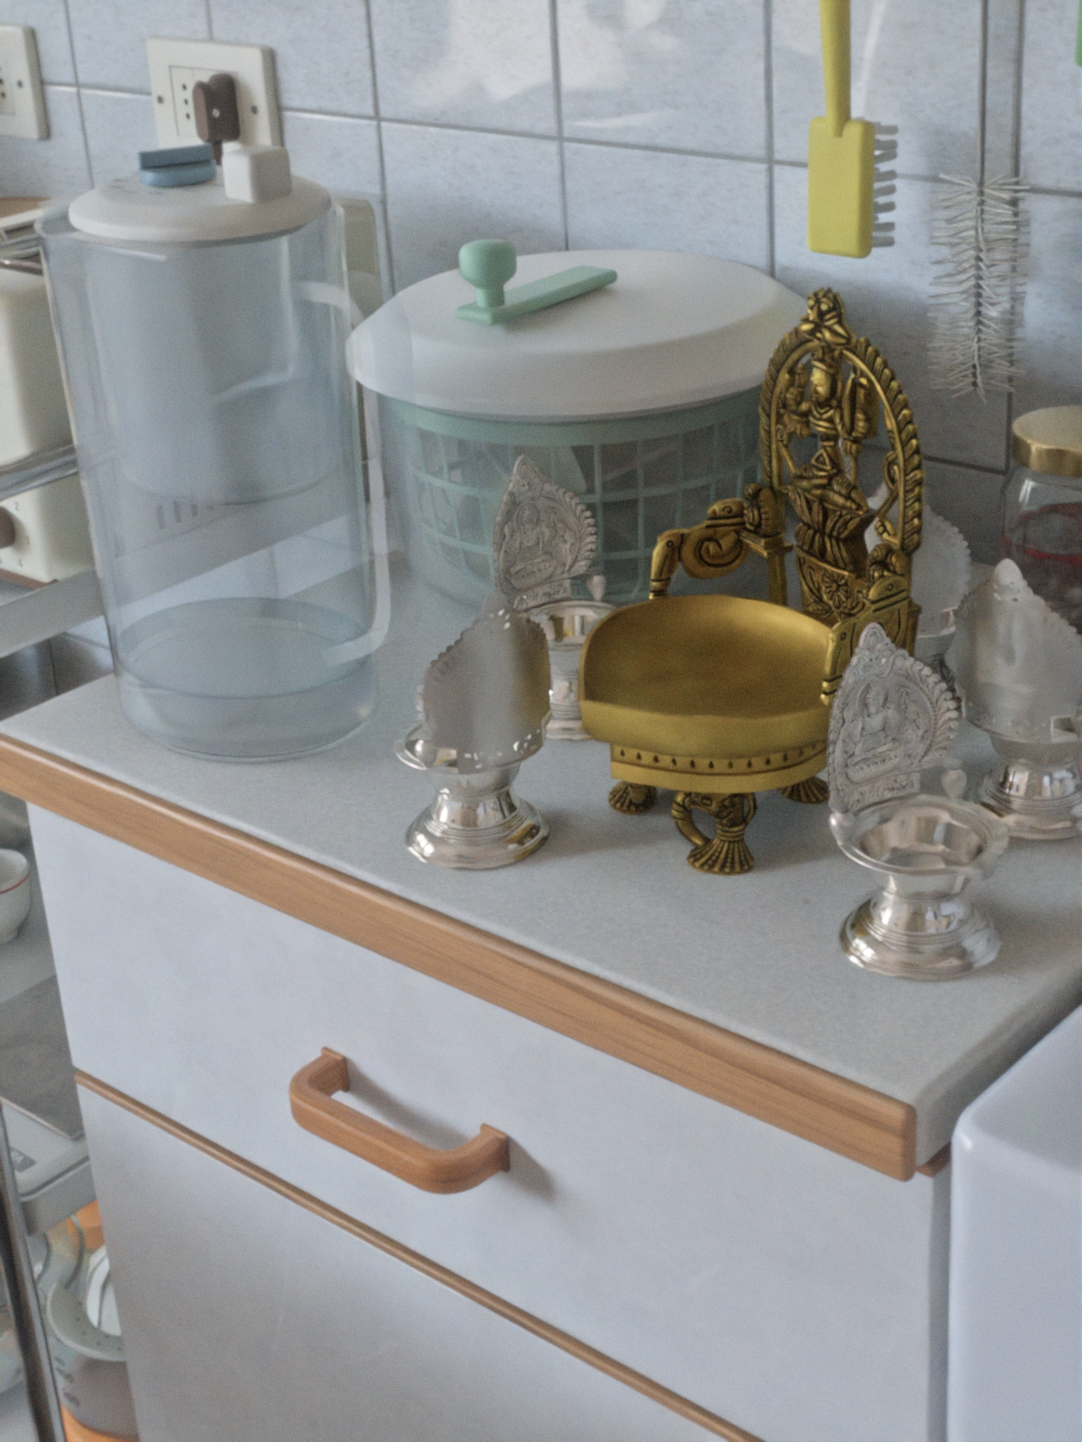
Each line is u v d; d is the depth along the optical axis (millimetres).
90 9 1521
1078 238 1089
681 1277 892
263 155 914
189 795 993
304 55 1399
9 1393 1650
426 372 1066
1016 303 1069
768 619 963
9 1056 1405
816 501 911
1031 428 1026
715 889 890
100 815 1021
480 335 1077
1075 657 873
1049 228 1098
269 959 1008
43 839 1104
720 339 1062
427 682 878
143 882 1056
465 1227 981
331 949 972
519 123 1302
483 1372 1014
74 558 1196
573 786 979
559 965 845
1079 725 887
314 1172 1048
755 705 916
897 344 1182
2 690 1927
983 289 1077
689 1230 878
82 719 1073
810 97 1162
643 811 953
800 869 901
